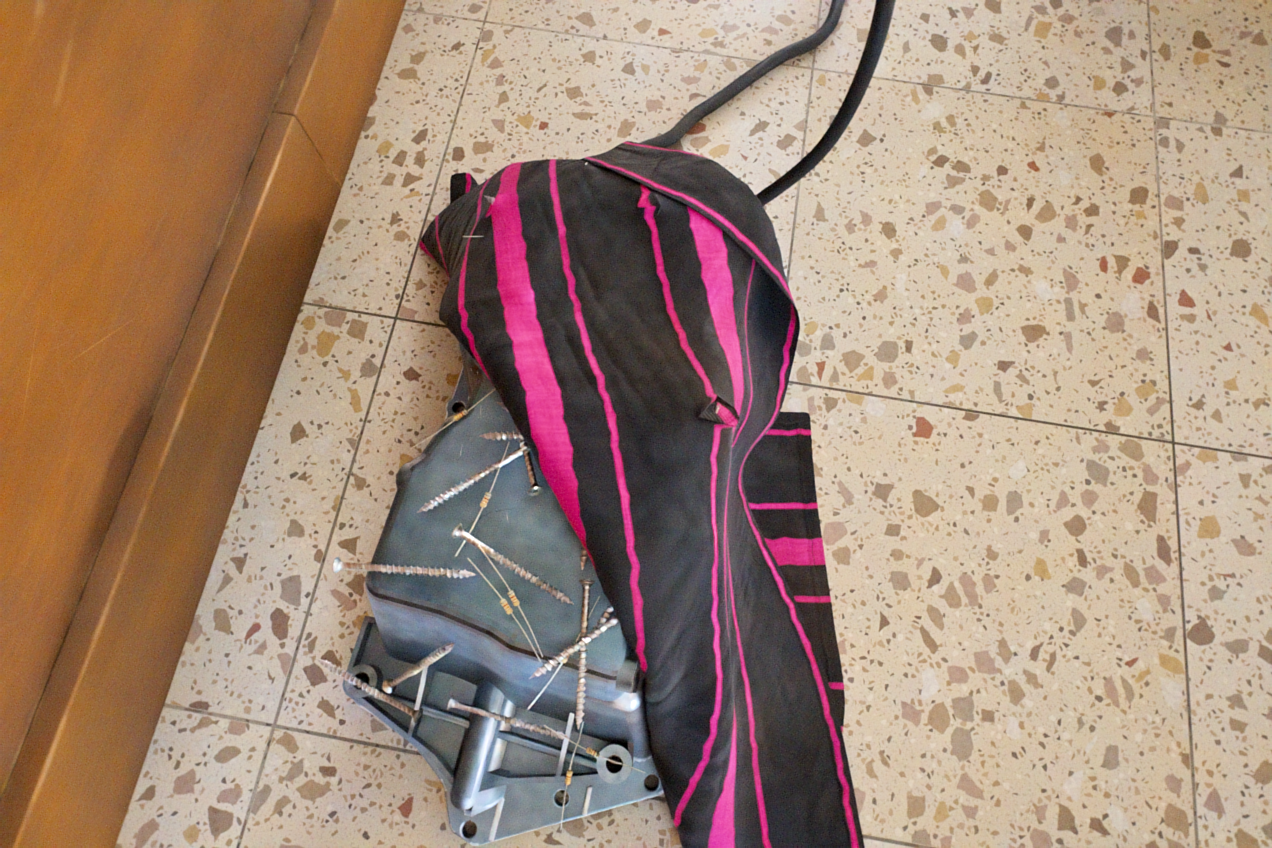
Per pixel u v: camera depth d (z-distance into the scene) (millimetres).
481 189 538
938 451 544
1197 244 602
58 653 409
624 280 441
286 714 483
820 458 542
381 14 627
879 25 439
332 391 554
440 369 560
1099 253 598
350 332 569
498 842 461
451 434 420
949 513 530
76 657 408
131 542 428
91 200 383
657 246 447
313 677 490
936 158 625
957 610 508
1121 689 493
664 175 472
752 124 634
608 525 373
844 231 602
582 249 447
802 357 567
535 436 385
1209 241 603
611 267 443
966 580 515
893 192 614
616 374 405
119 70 387
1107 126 637
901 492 534
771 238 469
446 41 658
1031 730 485
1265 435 551
